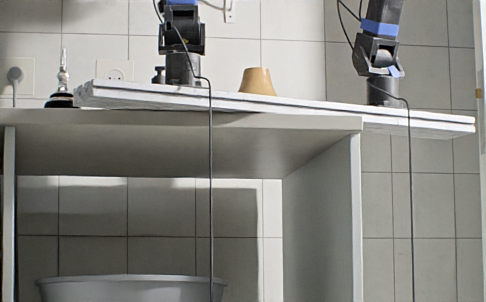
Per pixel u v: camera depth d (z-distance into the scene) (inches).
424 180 115.89
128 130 86.94
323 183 96.23
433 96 117.31
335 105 89.86
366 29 94.45
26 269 108.27
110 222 110.20
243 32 114.98
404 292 113.93
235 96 86.08
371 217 114.45
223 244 111.68
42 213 109.26
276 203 113.09
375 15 93.73
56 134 88.12
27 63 110.98
